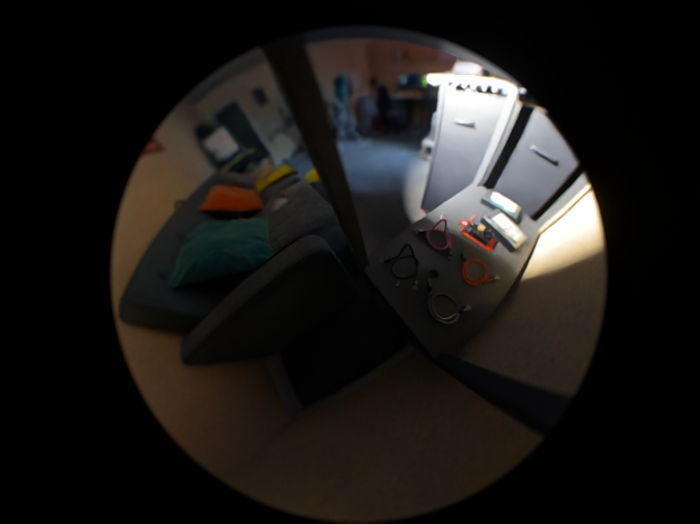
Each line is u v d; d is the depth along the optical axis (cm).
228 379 36.8
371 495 5.2
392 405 23.8
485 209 34.7
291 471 11.7
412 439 11.8
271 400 47.2
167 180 37.8
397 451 10.9
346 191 15.1
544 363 6.8
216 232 39.3
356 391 47.0
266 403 43.7
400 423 16.6
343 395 49.5
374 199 117.5
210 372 31.8
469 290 26.6
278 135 237.4
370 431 18.4
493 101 15.8
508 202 30.8
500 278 25.3
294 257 28.5
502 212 31.0
